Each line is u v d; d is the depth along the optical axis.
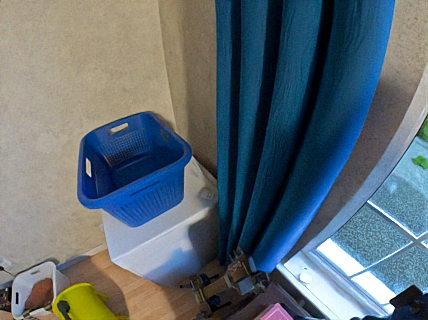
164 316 0.851
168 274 0.823
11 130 0.453
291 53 0.167
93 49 0.558
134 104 0.839
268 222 0.554
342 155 0.195
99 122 0.762
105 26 0.531
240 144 0.328
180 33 0.569
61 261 0.967
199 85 0.626
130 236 0.551
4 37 0.260
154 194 0.517
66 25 0.421
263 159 0.290
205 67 0.540
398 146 0.243
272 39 0.200
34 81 0.448
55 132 0.623
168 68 0.810
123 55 0.661
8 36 0.271
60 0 0.340
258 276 0.320
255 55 0.212
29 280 0.714
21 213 0.620
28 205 0.643
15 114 0.442
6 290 0.516
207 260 1.095
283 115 0.224
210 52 0.481
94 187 0.490
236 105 0.336
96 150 0.714
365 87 0.133
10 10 0.219
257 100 0.261
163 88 0.894
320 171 0.216
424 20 0.075
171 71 0.793
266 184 0.327
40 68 0.441
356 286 0.453
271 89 0.263
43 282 0.771
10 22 0.246
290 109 0.217
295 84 0.192
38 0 0.278
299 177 0.247
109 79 0.684
